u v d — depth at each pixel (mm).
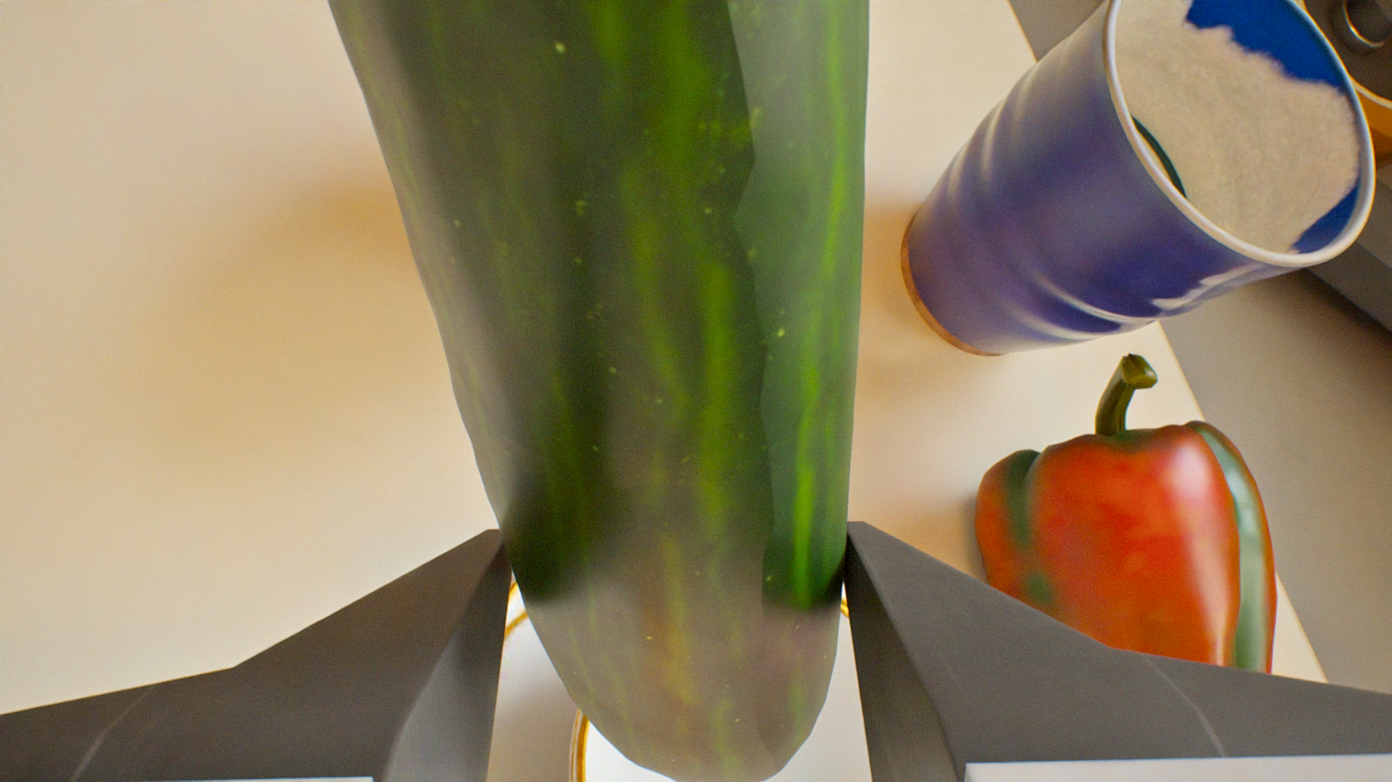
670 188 74
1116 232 301
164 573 275
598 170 72
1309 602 443
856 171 87
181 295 294
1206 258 293
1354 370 491
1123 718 88
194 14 316
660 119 69
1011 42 441
